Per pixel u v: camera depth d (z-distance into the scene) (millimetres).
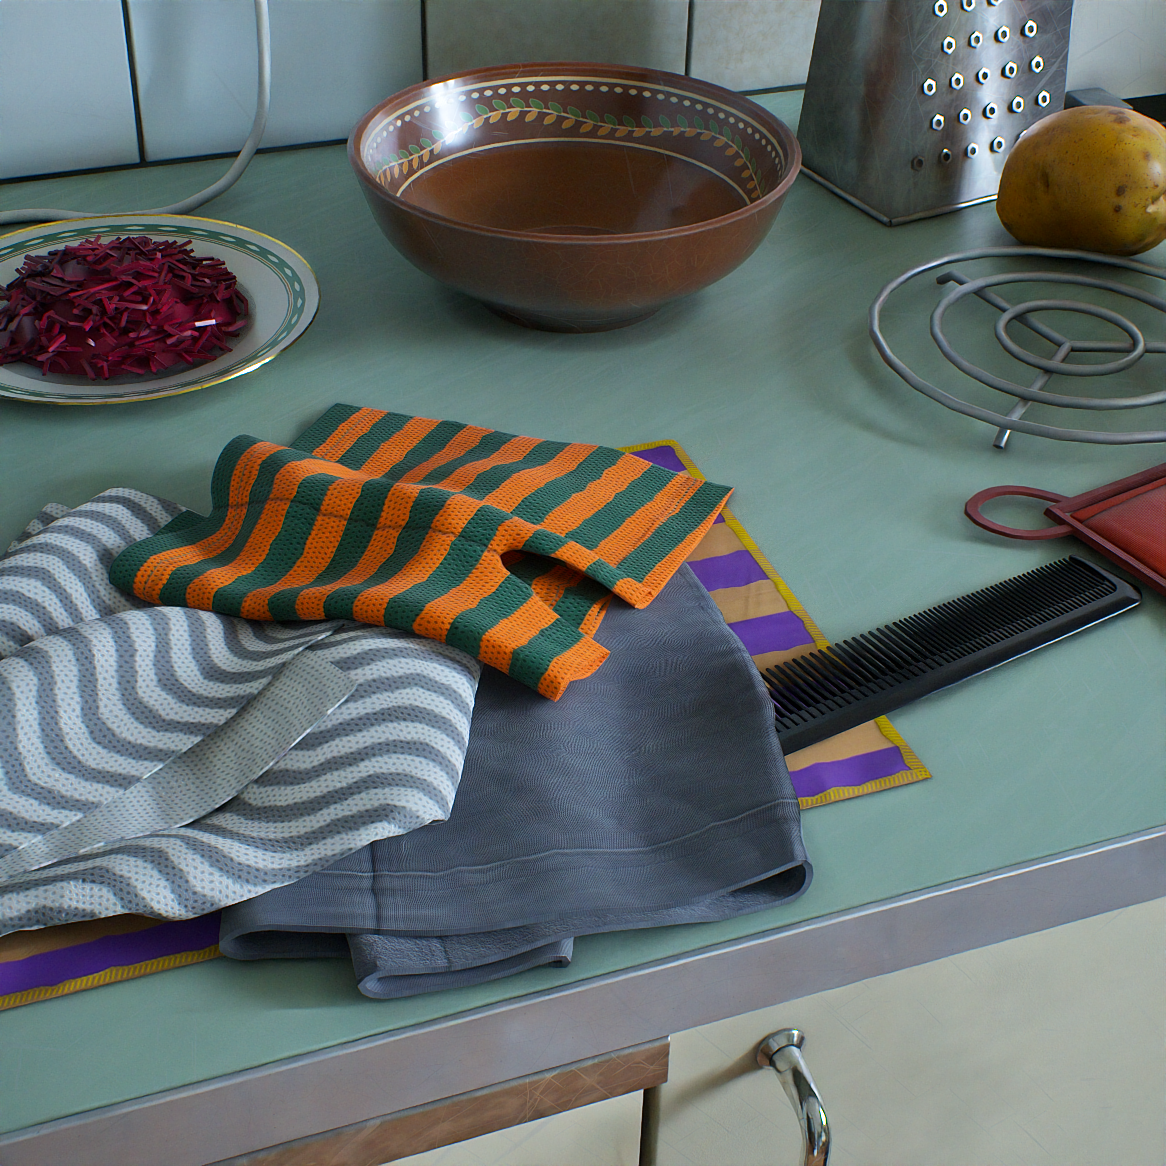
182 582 646
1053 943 637
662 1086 604
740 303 864
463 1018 515
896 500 732
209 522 691
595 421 775
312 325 837
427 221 768
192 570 651
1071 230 877
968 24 901
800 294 873
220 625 628
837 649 654
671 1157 628
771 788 569
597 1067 547
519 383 799
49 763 566
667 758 593
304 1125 515
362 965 513
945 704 631
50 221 914
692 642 638
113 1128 489
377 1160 535
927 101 911
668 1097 608
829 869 566
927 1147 681
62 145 952
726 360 820
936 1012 636
